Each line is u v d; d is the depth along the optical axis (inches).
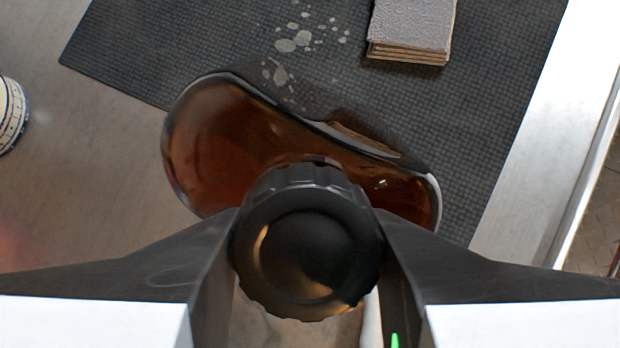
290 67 18.02
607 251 47.19
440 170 16.60
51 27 20.16
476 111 16.75
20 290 3.10
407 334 3.36
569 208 15.67
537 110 16.55
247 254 4.24
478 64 17.01
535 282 3.26
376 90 17.39
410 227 4.61
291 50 18.13
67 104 19.35
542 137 16.38
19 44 20.30
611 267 15.81
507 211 16.15
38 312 2.77
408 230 4.51
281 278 4.29
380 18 16.66
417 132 16.93
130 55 19.14
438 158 16.67
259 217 4.16
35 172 19.06
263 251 4.25
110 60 19.25
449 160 16.61
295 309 4.37
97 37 19.54
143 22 19.31
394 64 17.46
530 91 16.58
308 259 4.20
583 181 15.47
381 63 17.53
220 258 4.04
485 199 16.21
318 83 17.75
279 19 18.42
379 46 16.89
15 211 18.92
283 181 4.34
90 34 19.62
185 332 2.86
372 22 16.68
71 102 19.34
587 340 2.62
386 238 4.34
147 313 2.81
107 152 18.69
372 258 4.28
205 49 18.66
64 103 19.38
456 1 16.77
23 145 19.37
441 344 2.63
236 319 16.88
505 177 16.35
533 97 16.65
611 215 47.71
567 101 16.44
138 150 18.50
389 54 17.16
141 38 19.19
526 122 16.54
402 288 3.58
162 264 3.57
